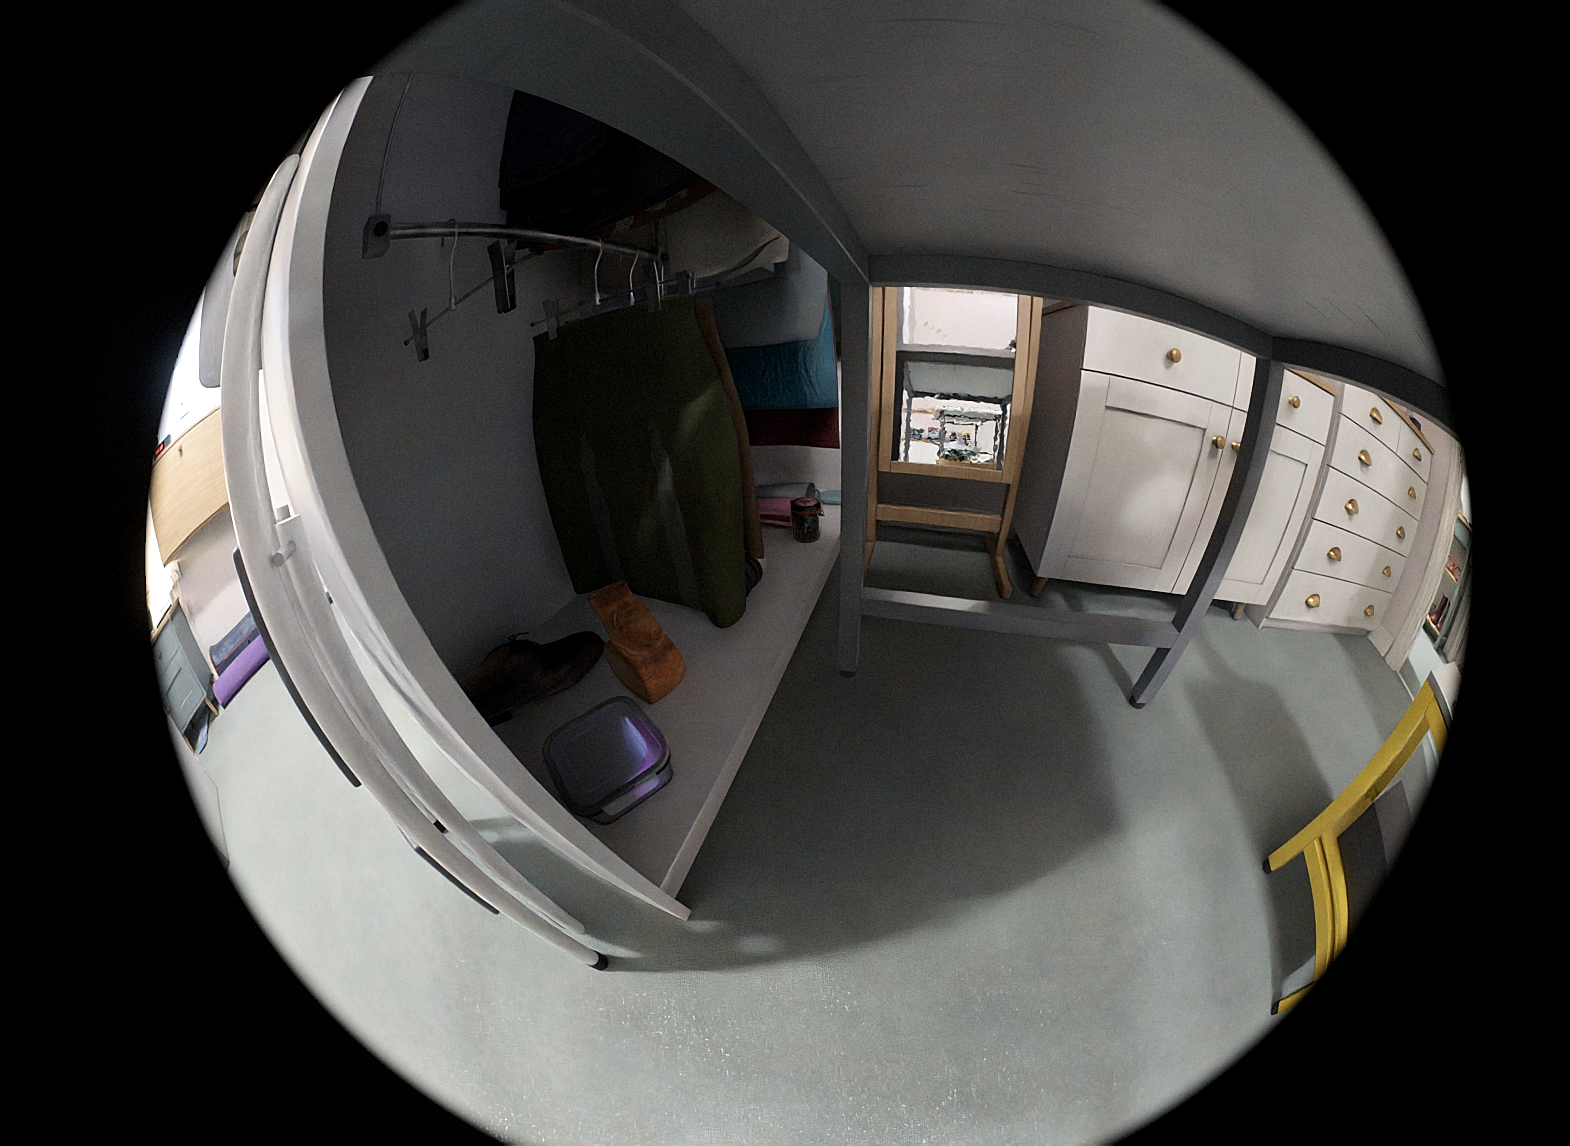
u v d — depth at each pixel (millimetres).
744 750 629
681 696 588
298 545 97
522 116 216
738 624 751
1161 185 104
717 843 490
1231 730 504
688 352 472
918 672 799
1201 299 269
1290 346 217
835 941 360
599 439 592
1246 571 695
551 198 341
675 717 550
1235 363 492
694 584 670
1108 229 199
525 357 602
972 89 84
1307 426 441
